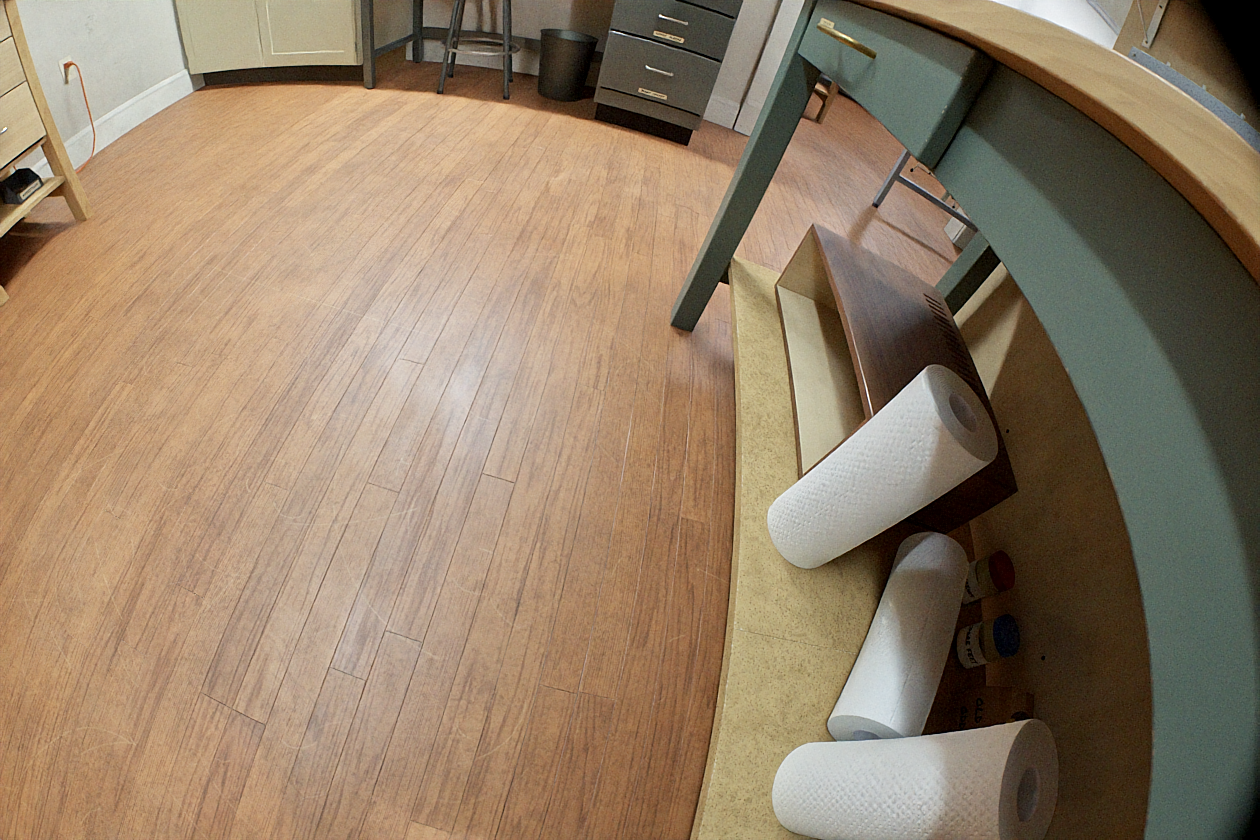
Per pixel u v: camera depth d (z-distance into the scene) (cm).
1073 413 41.4
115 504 65.8
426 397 83.3
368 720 56.3
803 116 242.6
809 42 38.8
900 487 35.1
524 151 138.1
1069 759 25.7
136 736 48.8
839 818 28.1
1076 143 8.8
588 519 74.7
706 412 88.7
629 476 79.5
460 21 151.8
